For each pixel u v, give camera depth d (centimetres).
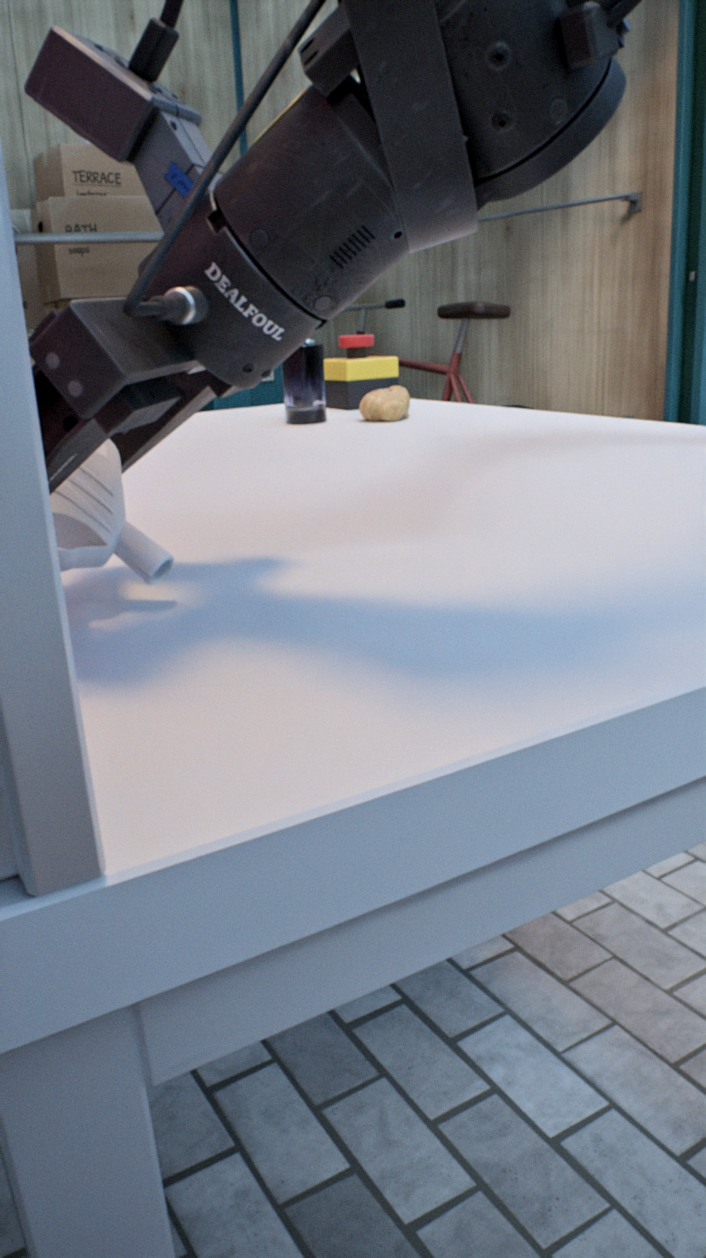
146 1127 21.1
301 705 25.5
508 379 308.3
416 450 71.2
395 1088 118.6
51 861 17.2
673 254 231.0
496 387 314.3
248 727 24.3
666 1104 113.2
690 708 25.6
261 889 19.8
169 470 67.7
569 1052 122.5
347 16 24.2
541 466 61.4
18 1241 99.3
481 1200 102.3
